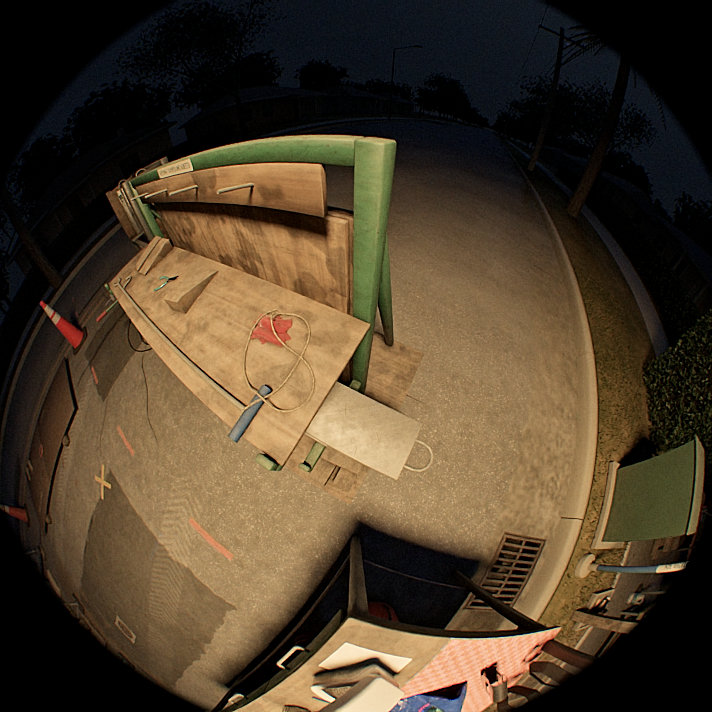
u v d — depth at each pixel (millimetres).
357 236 392
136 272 748
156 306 624
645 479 459
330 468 1005
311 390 495
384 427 690
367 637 206
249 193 410
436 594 601
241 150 314
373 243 389
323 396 489
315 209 384
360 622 234
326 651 174
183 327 576
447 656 141
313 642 241
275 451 422
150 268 735
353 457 640
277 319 574
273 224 550
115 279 742
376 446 659
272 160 320
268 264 717
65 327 1193
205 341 552
